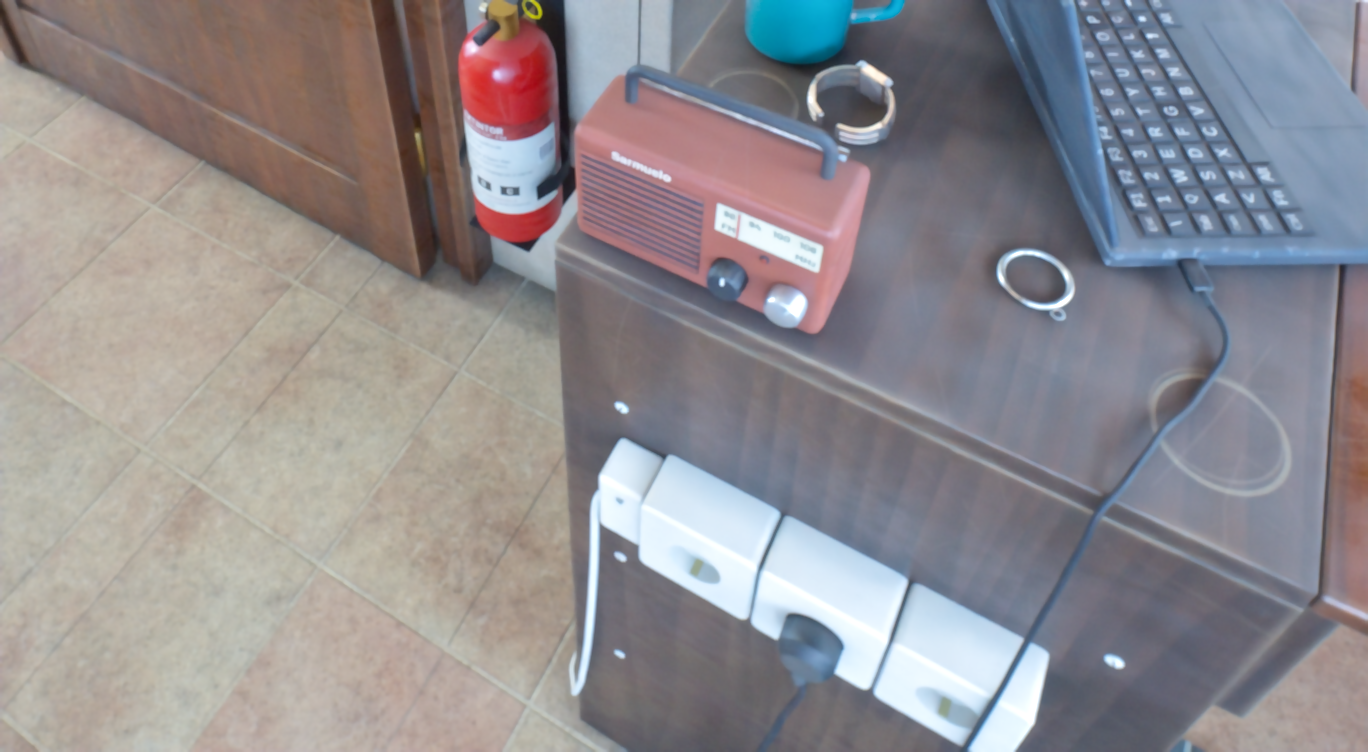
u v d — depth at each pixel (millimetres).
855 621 680
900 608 725
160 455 1476
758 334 634
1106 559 585
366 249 1727
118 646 1295
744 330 637
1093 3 822
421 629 1301
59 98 2007
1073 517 579
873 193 710
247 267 1707
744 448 710
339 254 1721
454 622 1305
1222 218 668
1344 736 1192
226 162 1823
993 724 662
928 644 669
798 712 906
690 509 736
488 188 1301
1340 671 1240
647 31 1230
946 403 597
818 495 697
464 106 1247
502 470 1446
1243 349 617
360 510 1412
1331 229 660
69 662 1283
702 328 658
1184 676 608
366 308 1644
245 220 1778
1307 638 547
